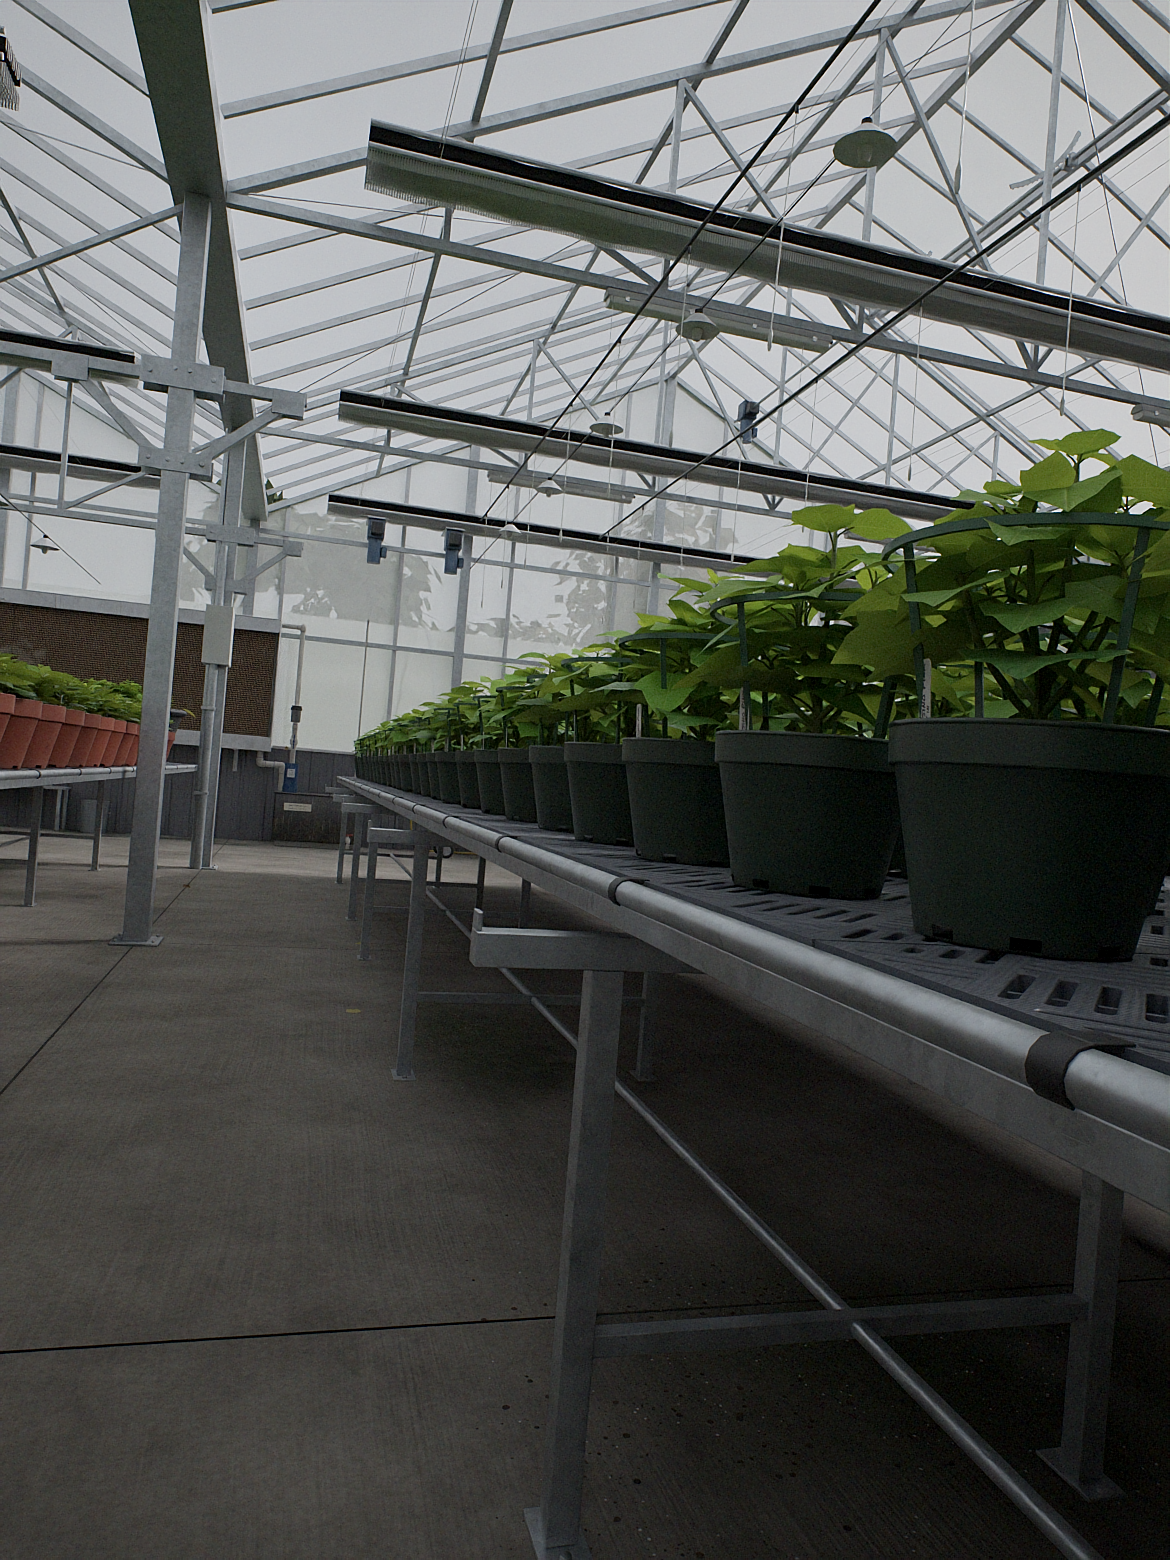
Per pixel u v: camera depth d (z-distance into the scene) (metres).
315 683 11.037
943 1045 0.493
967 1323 1.313
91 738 3.813
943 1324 1.303
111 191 5.271
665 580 12.086
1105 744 0.643
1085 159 6.832
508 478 8.390
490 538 11.520
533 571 11.658
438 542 11.364
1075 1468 1.363
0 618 10.017
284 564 10.911
